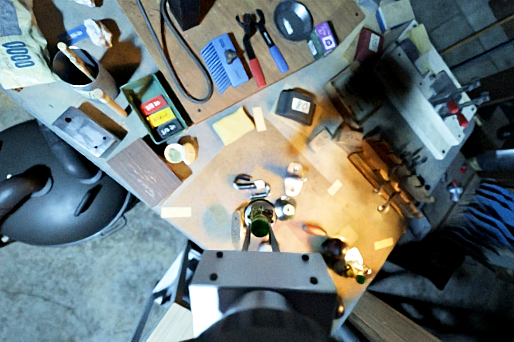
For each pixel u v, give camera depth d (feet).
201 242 1.675
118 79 1.520
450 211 2.876
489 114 4.572
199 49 1.609
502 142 4.873
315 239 1.945
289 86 1.872
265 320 0.326
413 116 2.169
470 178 2.997
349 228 2.043
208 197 1.688
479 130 5.644
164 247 4.389
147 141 1.572
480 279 6.953
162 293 3.924
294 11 1.803
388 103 2.167
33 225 2.201
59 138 2.017
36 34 1.264
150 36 1.519
